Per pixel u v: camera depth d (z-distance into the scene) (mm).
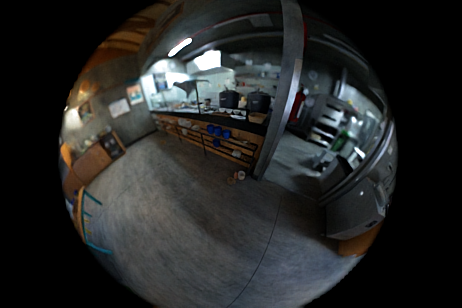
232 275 402
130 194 935
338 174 749
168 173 1362
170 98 2815
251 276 381
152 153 1803
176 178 1293
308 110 2291
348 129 1453
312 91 1863
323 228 588
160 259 421
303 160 1646
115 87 1013
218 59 1722
